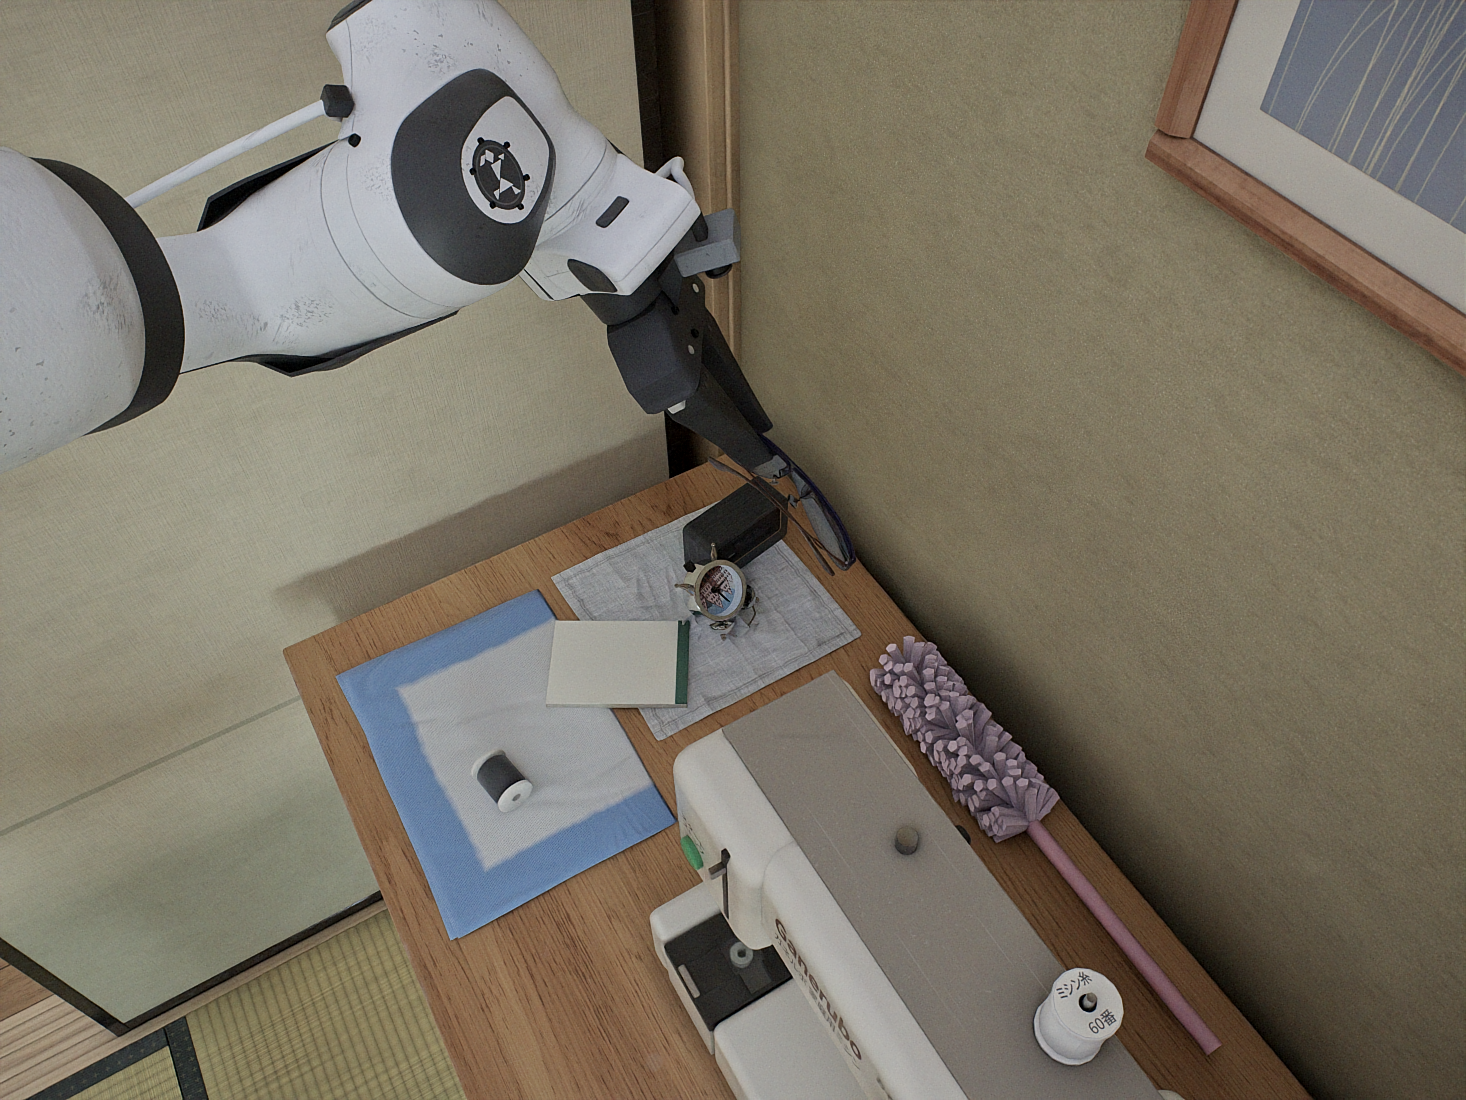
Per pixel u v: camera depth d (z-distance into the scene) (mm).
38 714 1084
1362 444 566
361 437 1058
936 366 880
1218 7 519
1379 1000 729
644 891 912
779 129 941
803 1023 770
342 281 545
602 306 675
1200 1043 811
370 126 523
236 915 1492
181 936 1459
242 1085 1499
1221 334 616
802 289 1022
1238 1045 833
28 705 1070
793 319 1063
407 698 1022
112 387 385
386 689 1028
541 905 906
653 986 865
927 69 742
